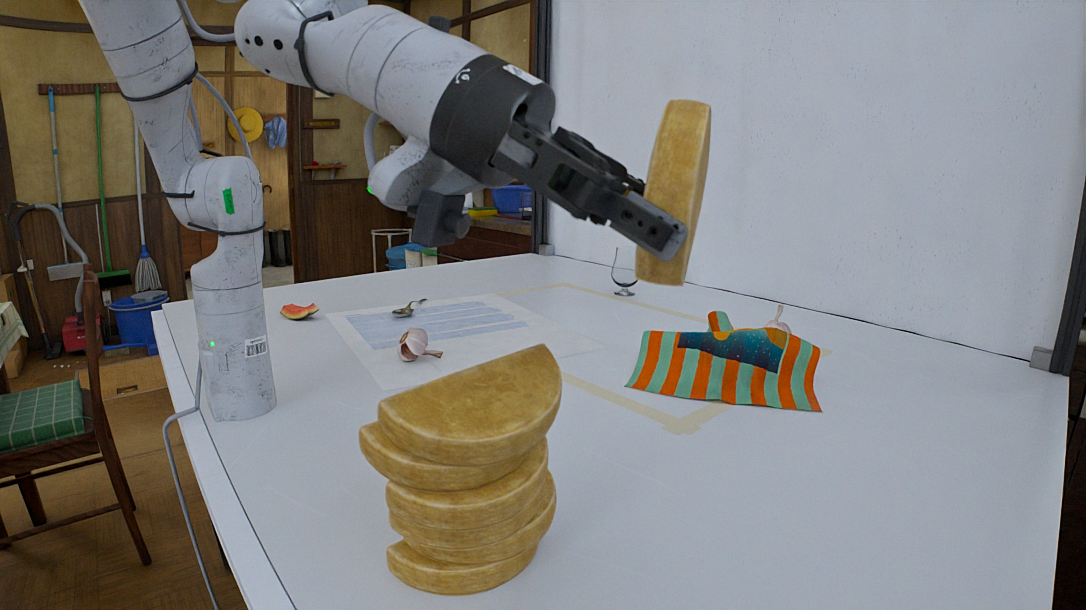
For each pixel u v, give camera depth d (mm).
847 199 1175
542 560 448
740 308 1277
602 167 302
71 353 2938
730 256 1439
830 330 1113
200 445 599
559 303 1290
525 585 418
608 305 1281
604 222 294
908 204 1068
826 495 533
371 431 373
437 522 364
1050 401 725
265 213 5839
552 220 1930
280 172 5857
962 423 674
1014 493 498
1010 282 926
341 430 660
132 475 1766
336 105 4146
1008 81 861
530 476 393
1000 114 887
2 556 1262
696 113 309
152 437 2061
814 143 1210
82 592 1179
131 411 2269
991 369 875
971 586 376
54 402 1235
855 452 617
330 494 526
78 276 3066
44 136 2777
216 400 650
